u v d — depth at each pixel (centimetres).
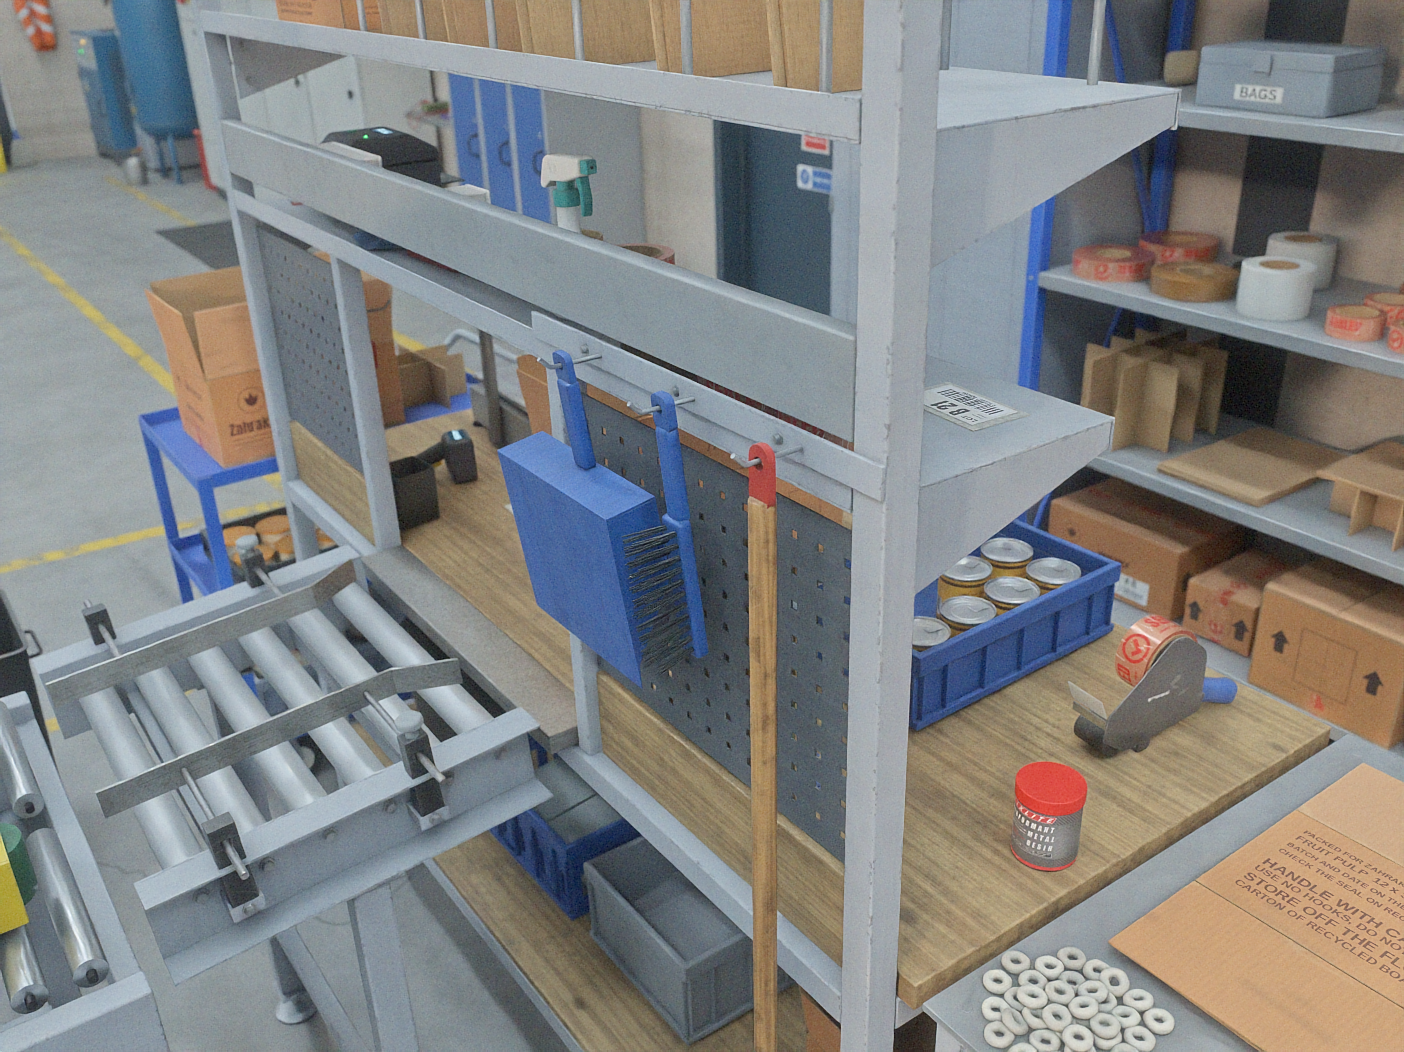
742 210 513.7
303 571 208.0
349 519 235.7
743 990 203.7
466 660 185.9
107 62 1054.7
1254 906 132.8
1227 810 149.7
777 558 123.2
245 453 269.6
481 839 246.7
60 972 208.2
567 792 248.7
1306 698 288.9
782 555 122.3
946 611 173.1
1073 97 110.8
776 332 108.7
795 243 497.0
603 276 130.1
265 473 265.0
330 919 259.4
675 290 119.8
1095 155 109.6
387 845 164.1
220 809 161.7
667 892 227.4
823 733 125.0
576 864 221.6
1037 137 104.8
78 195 979.3
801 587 121.2
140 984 141.2
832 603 117.8
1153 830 146.9
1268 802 150.7
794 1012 205.7
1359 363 257.0
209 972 247.3
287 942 221.1
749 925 142.9
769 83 126.2
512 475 143.4
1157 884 138.8
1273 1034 117.9
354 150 192.4
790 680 127.3
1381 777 151.5
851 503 106.8
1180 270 299.4
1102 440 124.4
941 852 144.6
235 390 263.8
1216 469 304.6
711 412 119.4
